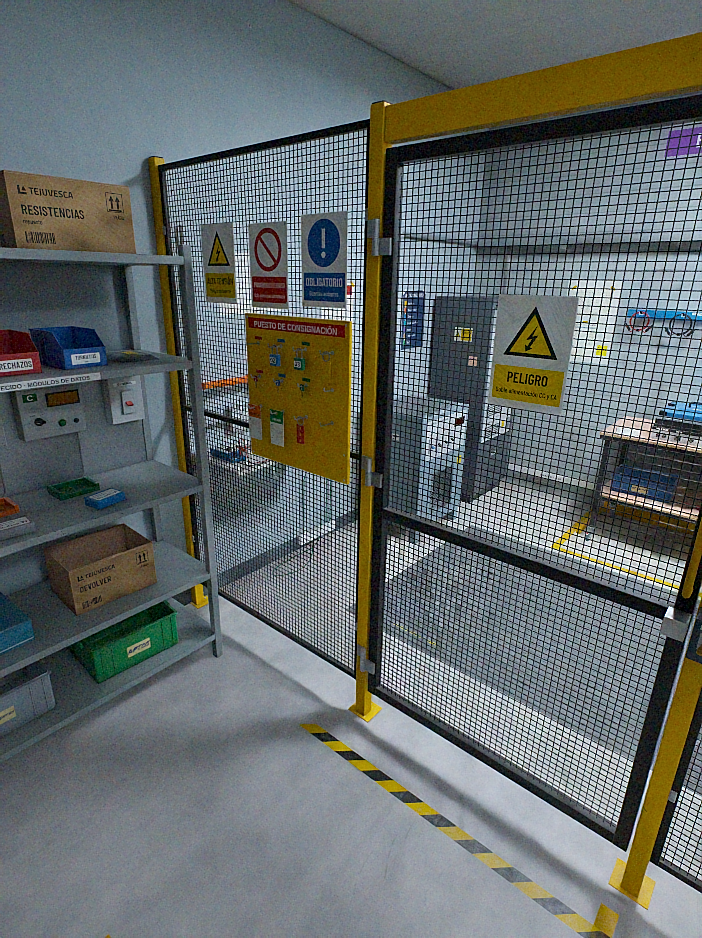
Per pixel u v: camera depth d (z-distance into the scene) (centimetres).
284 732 212.8
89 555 230.6
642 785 147.5
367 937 146.9
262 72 254.3
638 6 255.4
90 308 219.1
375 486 183.6
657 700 138.8
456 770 197.5
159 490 216.3
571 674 246.4
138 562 220.4
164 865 164.0
